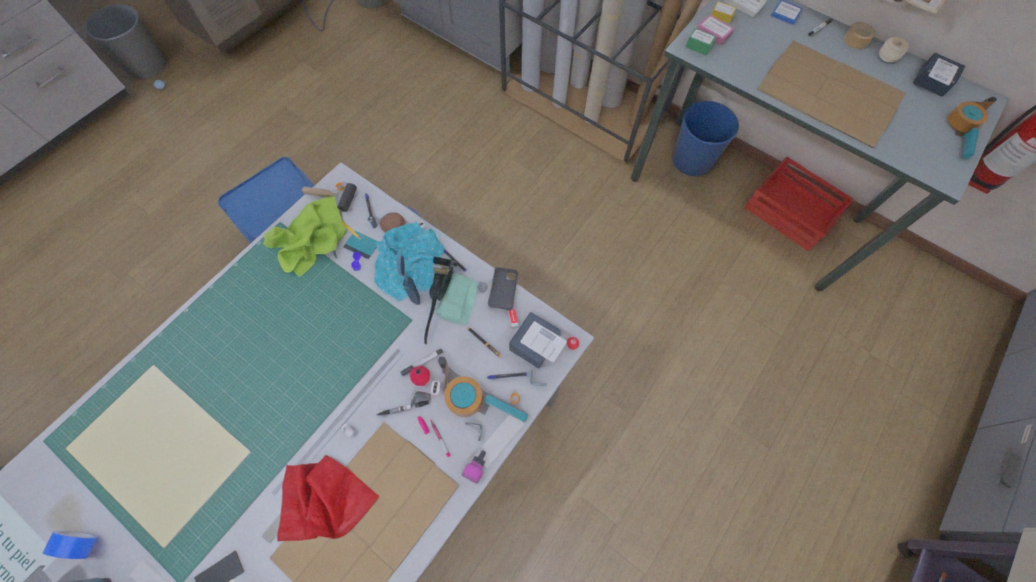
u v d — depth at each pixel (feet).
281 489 4.694
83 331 8.385
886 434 7.821
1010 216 7.793
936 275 8.919
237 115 10.234
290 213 5.889
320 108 10.324
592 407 7.951
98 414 4.948
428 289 5.510
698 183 9.660
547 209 9.401
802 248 9.114
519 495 7.431
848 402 8.014
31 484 4.699
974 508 6.682
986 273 8.691
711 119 9.406
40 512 4.605
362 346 5.244
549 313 5.417
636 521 7.305
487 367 5.176
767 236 9.208
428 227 5.828
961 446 7.758
